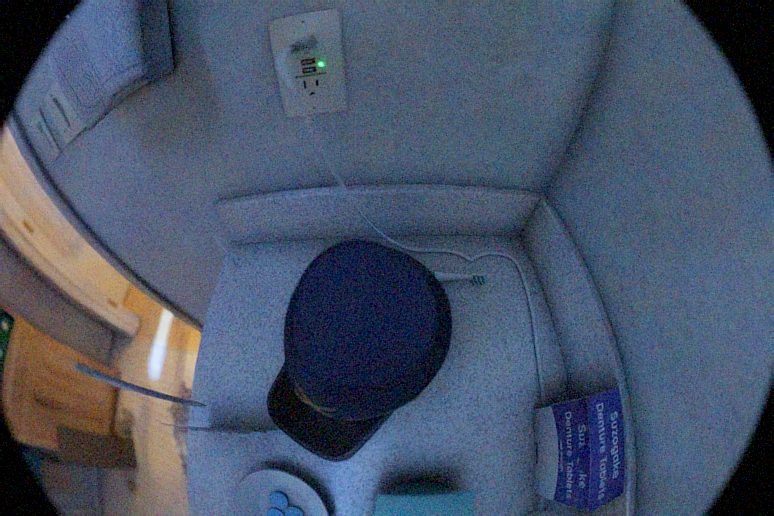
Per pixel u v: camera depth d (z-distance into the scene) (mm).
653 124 100
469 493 137
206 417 218
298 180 297
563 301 268
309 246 365
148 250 380
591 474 104
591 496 91
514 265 346
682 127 67
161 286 514
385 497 140
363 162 282
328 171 290
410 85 200
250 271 339
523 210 326
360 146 263
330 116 227
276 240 367
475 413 233
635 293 160
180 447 571
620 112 136
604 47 111
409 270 179
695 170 69
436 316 169
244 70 164
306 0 115
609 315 198
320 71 178
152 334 1073
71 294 549
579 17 94
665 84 64
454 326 294
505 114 220
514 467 191
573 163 239
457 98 210
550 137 236
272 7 114
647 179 129
